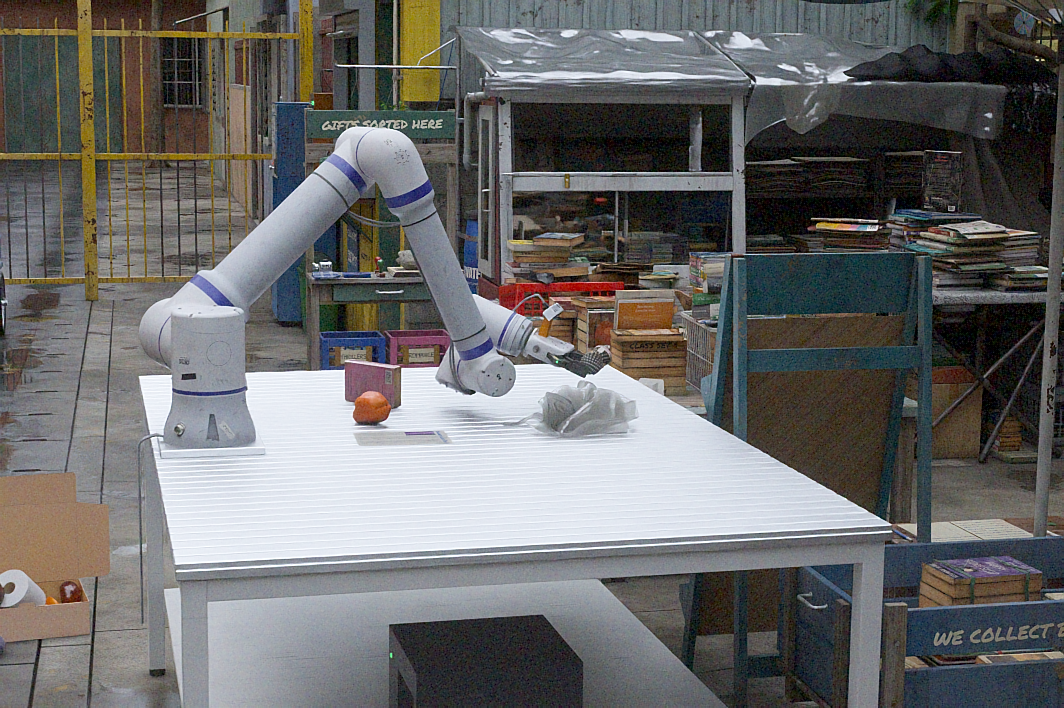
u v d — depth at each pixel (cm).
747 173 852.2
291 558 302.8
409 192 404.5
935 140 858.7
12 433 808.9
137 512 667.8
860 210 876.3
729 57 902.3
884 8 917.8
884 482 455.6
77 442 791.1
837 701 375.9
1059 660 376.4
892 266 434.2
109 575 584.5
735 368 421.5
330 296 734.4
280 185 1137.2
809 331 436.6
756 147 887.4
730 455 387.9
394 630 362.9
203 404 381.6
